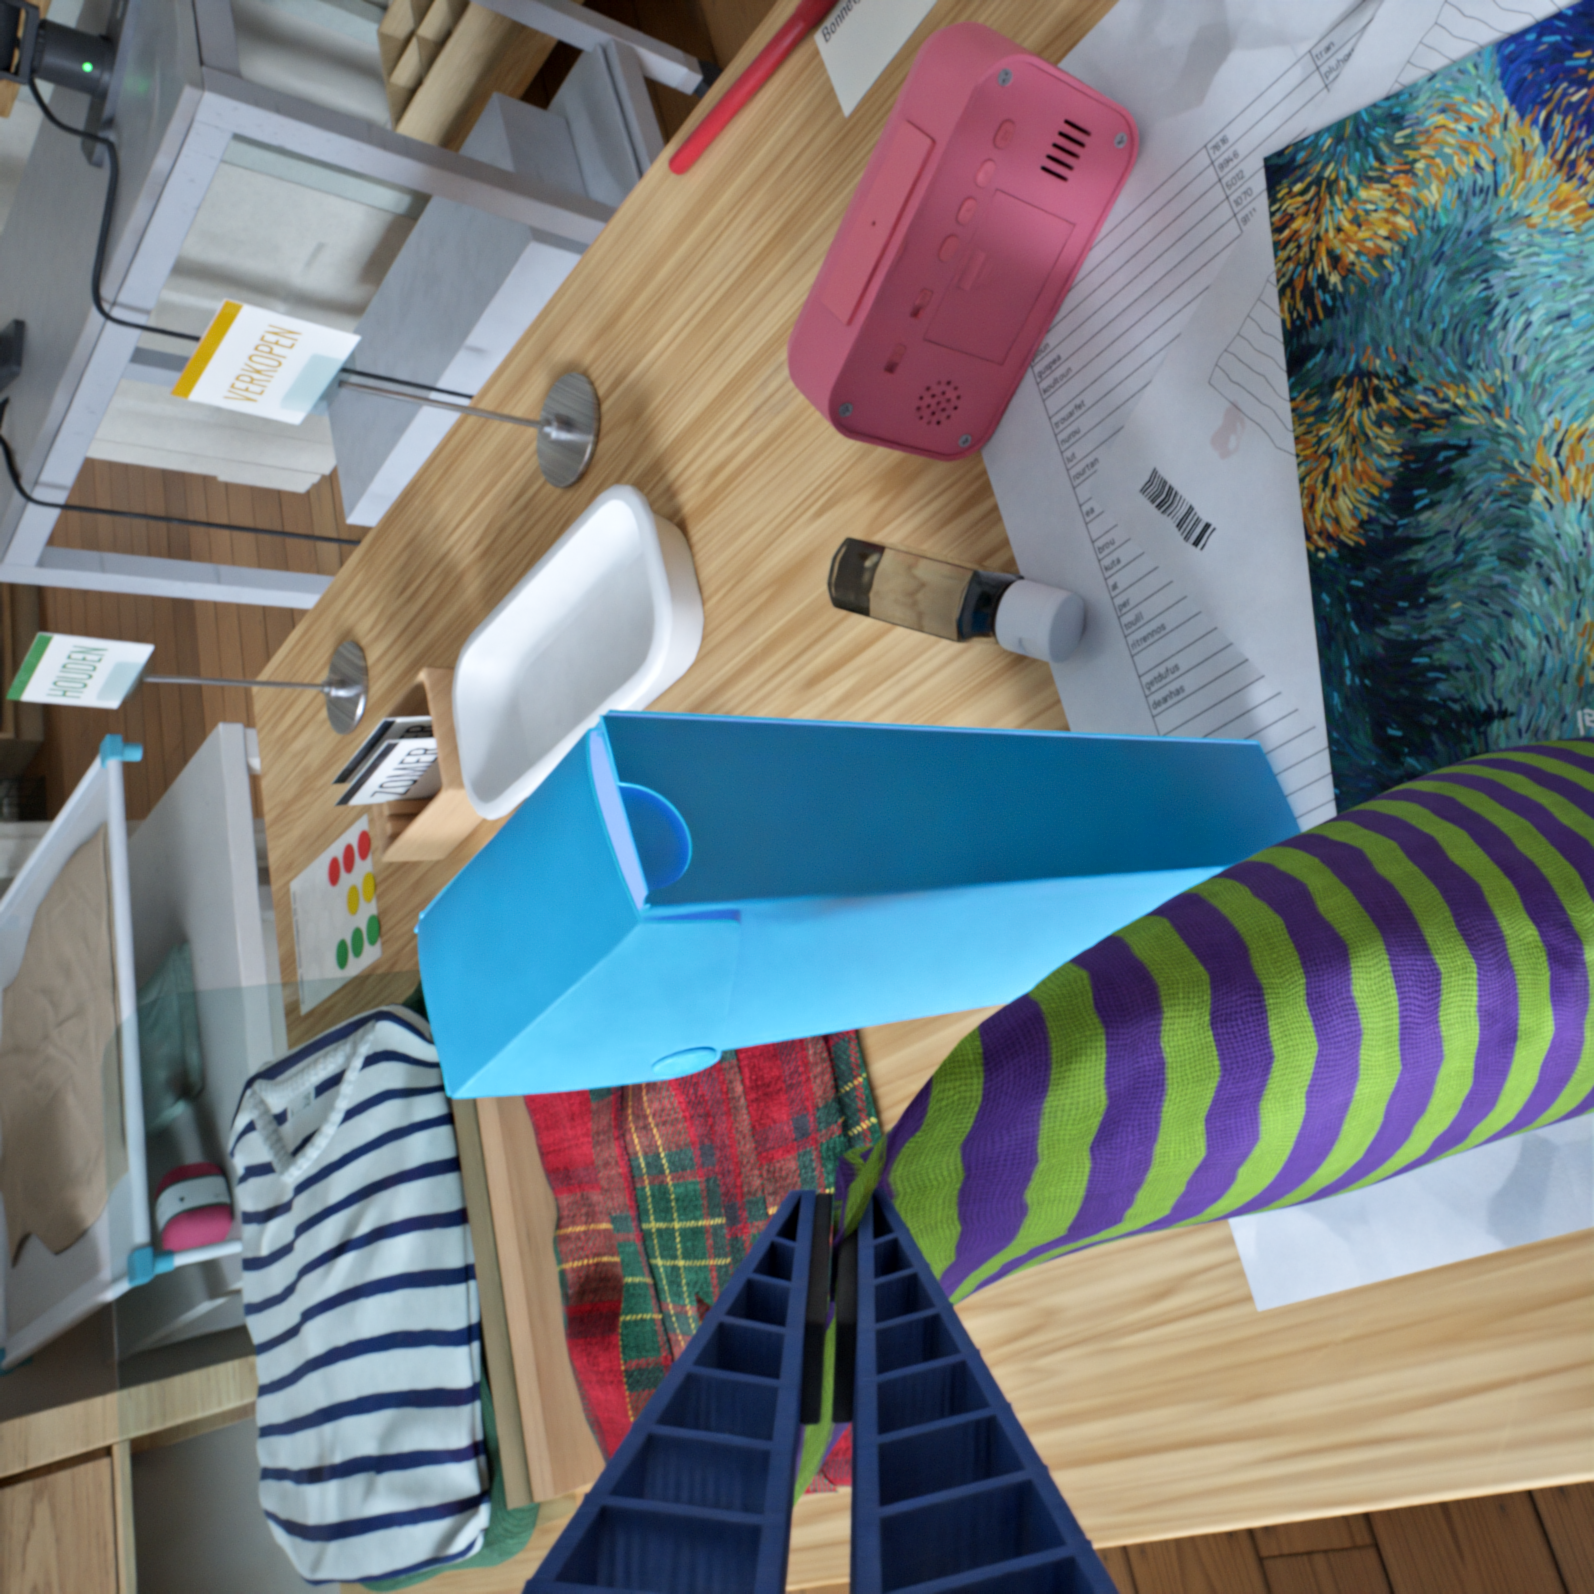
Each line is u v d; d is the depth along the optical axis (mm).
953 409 484
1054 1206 192
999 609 452
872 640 540
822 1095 520
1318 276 411
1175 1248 424
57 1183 1787
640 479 663
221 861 1841
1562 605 355
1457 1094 232
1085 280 476
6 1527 1453
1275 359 420
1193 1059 195
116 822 1754
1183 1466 416
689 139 637
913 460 531
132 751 1807
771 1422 117
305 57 2374
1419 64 395
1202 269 443
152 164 1375
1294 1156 217
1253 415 424
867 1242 149
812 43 594
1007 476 495
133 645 765
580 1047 281
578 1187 623
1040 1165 184
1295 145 420
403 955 799
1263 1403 399
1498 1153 357
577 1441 621
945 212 432
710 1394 118
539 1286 640
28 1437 1492
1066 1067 181
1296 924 218
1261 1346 401
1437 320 384
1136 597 451
